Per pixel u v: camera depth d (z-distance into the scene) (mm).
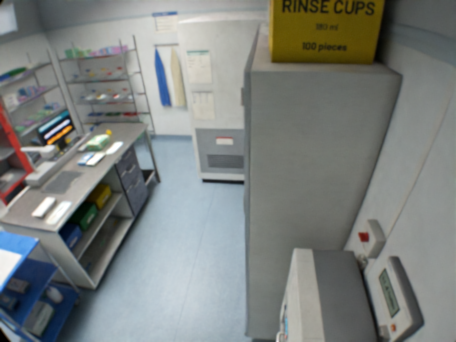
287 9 619
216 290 2105
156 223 2780
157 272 2263
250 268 1148
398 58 609
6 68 2924
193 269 2284
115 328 1826
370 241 683
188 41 2313
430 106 482
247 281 1223
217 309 1964
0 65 2813
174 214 2890
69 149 2298
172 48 3467
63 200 1802
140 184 2806
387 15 654
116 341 1742
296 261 820
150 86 3904
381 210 698
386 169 680
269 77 635
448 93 420
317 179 805
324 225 926
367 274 756
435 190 461
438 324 393
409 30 536
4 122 2628
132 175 2619
